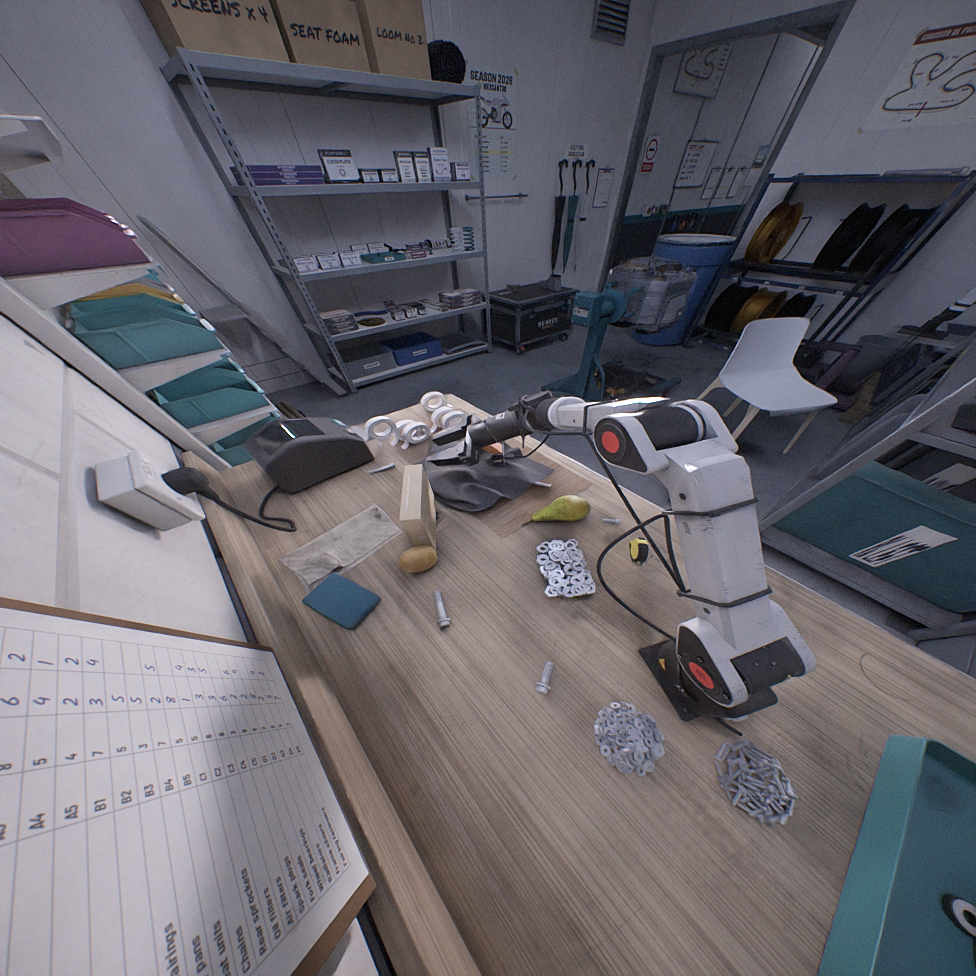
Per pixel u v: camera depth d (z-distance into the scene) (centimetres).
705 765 33.5
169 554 35.2
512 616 45.1
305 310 239.5
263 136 173.7
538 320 293.7
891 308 246.1
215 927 13.3
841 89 206.1
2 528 21.1
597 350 191.2
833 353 284.6
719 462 25.3
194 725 19.3
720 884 27.9
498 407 243.1
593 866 28.7
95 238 45.6
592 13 219.3
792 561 143.6
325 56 145.9
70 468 32.0
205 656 24.4
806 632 43.0
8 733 12.4
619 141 292.3
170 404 63.7
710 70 296.3
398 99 193.0
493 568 50.7
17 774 11.8
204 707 20.9
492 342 332.0
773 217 233.6
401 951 21.6
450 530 56.3
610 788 32.3
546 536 55.1
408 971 21.0
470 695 38.3
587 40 227.9
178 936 12.2
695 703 35.4
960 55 175.5
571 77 237.3
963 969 24.6
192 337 58.9
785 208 231.7
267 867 16.9
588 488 63.4
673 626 43.8
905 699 37.4
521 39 207.3
